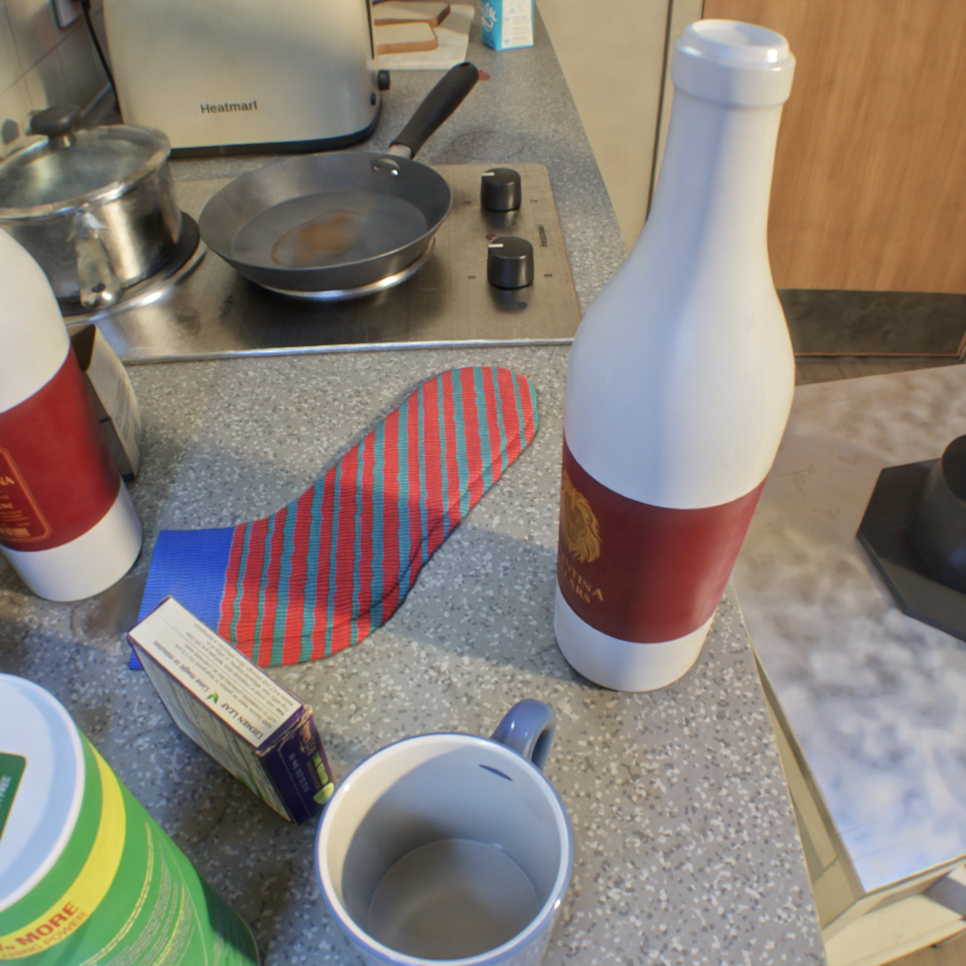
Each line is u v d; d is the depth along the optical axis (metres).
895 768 0.528
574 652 0.385
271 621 0.412
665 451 0.269
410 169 0.683
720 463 0.271
